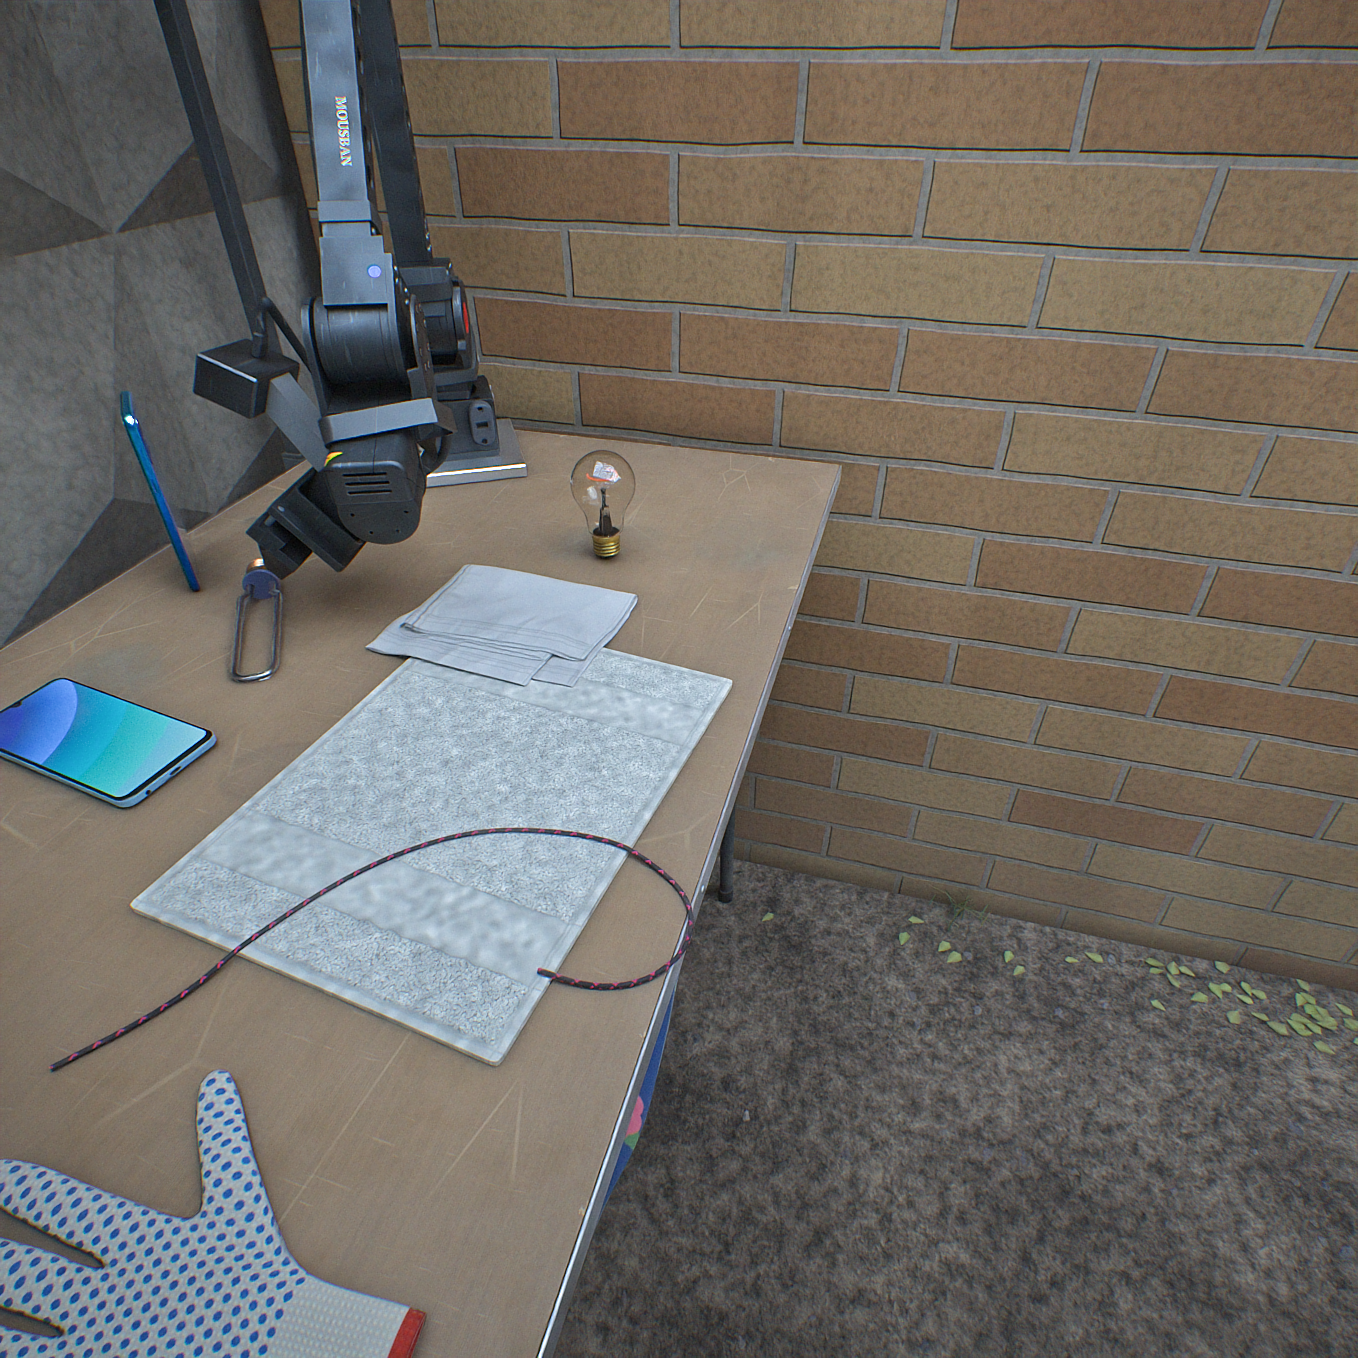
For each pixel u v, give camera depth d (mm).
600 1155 384
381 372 598
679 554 830
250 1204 363
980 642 1127
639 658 684
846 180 861
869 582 1120
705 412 1044
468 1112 399
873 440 1008
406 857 518
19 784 575
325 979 451
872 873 1440
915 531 1060
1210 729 1109
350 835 532
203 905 490
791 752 1331
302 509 660
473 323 1059
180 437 961
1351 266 791
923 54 785
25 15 733
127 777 568
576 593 752
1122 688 1109
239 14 935
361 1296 337
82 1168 380
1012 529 1025
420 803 555
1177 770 1159
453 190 972
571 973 458
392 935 473
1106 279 849
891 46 788
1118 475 955
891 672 1193
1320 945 1268
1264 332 839
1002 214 841
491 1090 408
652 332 1005
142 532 922
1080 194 815
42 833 540
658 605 755
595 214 945
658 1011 442
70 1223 356
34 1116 398
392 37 737
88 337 826
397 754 593
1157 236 817
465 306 897
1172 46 736
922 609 1121
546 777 574
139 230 873
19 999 447
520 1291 342
